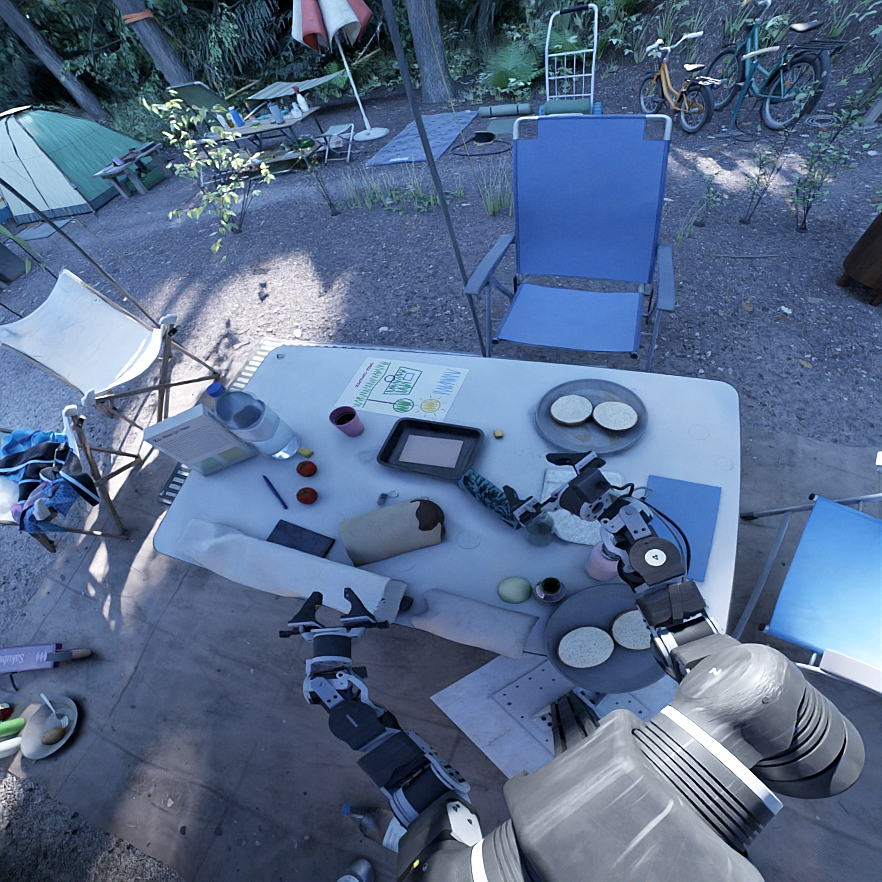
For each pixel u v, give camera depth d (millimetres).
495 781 1161
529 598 875
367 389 1258
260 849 1147
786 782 267
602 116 1276
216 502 1133
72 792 1318
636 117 1247
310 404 1266
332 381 1301
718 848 230
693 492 930
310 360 1369
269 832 1166
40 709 1471
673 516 909
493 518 987
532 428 1099
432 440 1122
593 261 1707
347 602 826
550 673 921
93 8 5998
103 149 5072
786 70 2905
